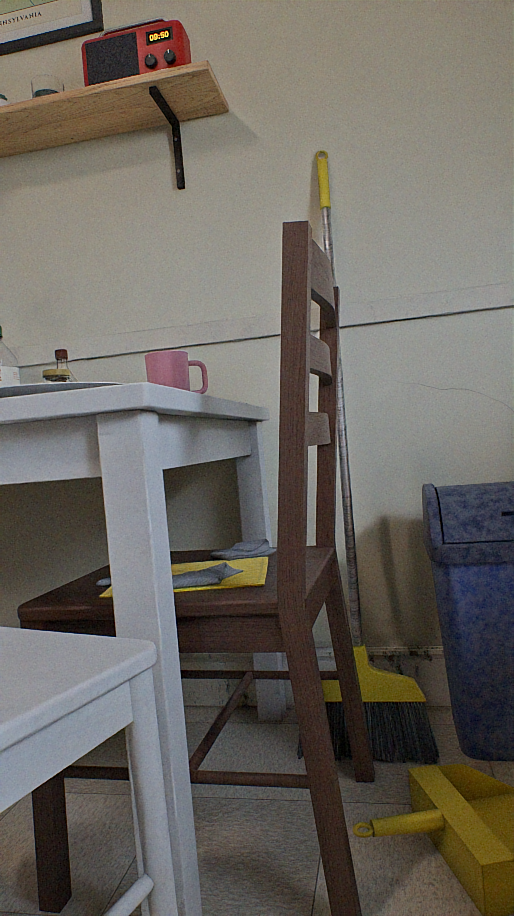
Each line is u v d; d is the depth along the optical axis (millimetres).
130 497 753
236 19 1520
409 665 1471
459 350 1439
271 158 1514
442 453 1455
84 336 1630
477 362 1432
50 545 1671
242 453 1359
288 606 811
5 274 1671
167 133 1565
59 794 916
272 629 826
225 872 955
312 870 942
